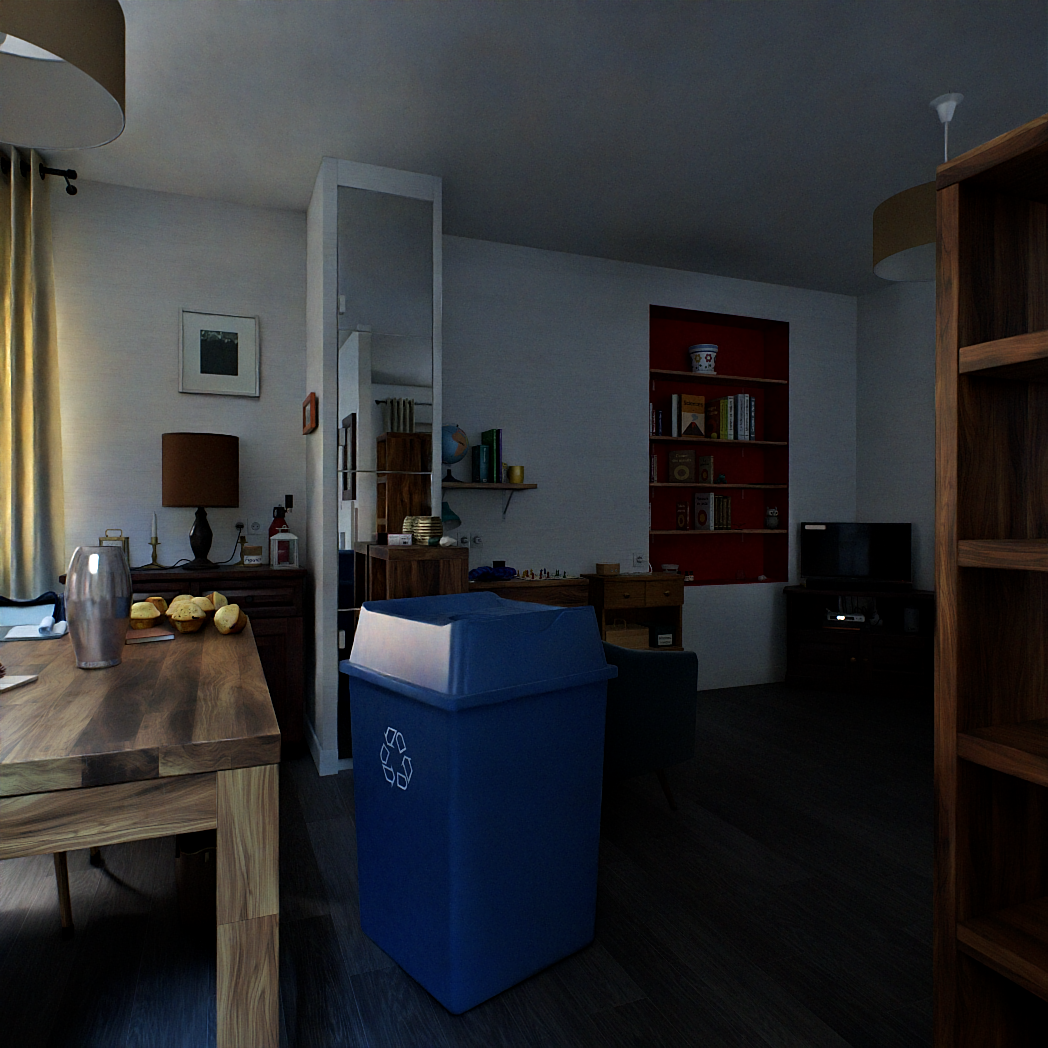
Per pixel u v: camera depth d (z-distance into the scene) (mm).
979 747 1183
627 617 4259
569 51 2339
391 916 1754
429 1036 1518
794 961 1775
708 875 2196
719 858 2304
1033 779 1105
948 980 1232
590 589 4052
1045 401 1302
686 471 4569
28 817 967
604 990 1666
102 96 1764
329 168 3034
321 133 2847
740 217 3648
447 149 2971
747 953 1807
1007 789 1268
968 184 1225
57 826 980
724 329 4849
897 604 4619
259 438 3529
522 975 1678
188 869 1888
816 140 2894
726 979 1706
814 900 2055
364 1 2112
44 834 974
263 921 1075
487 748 1589
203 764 1042
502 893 1631
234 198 3437
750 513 4938
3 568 2961
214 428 3453
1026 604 1285
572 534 4168
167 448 3091
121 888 2114
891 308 4718
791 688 4542
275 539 3160
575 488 4174
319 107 2665
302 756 3262
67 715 1173
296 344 3592
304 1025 1550
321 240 3061
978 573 1238
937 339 1250
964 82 2504
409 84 2521
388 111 2690
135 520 3329
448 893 1559
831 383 4895
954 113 2698
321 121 2760
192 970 1736
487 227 3781
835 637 4446
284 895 2077
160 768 1021
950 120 2554
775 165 3103
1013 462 1270
